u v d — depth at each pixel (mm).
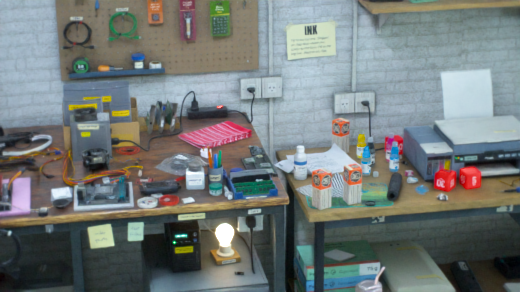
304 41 4505
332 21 4497
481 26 4628
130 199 3718
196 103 4462
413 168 4452
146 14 4330
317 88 4592
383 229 4882
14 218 3607
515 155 4340
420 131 4476
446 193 4220
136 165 4005
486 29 4637
